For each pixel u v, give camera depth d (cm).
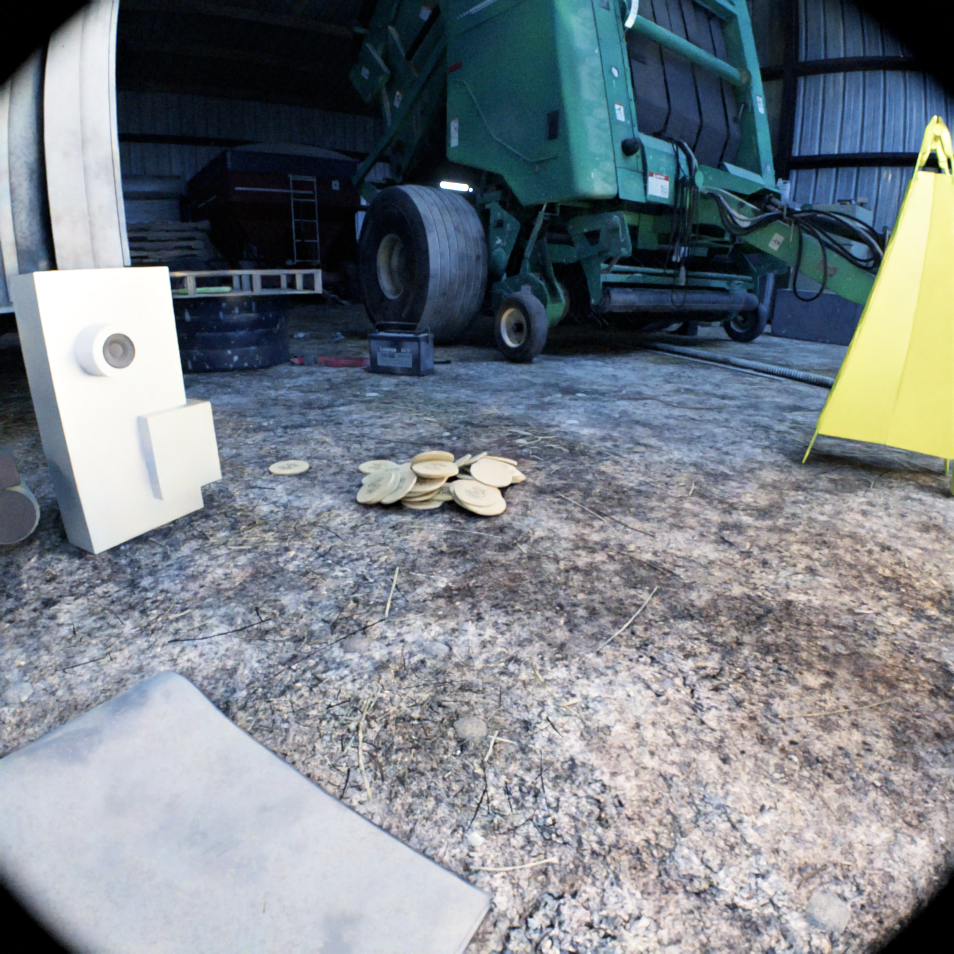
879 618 78.7
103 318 87.9
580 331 530.9
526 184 313.9
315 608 81.0
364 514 113.4
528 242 344.6
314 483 130.0
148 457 99.9
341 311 795.3
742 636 75.5
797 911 39.0
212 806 48.3
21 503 92.3
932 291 120.7
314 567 92.5
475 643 73.8
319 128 1339.7
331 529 106.5
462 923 39.2
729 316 459.3
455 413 198.7
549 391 241.6
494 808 50.0
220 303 266.7
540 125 294.6
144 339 95.9
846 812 47.7
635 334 513.9
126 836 44.2
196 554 95.8
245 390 235.5
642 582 89.4
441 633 75.8
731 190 313.4
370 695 64.2
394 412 199.7
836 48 641.8
